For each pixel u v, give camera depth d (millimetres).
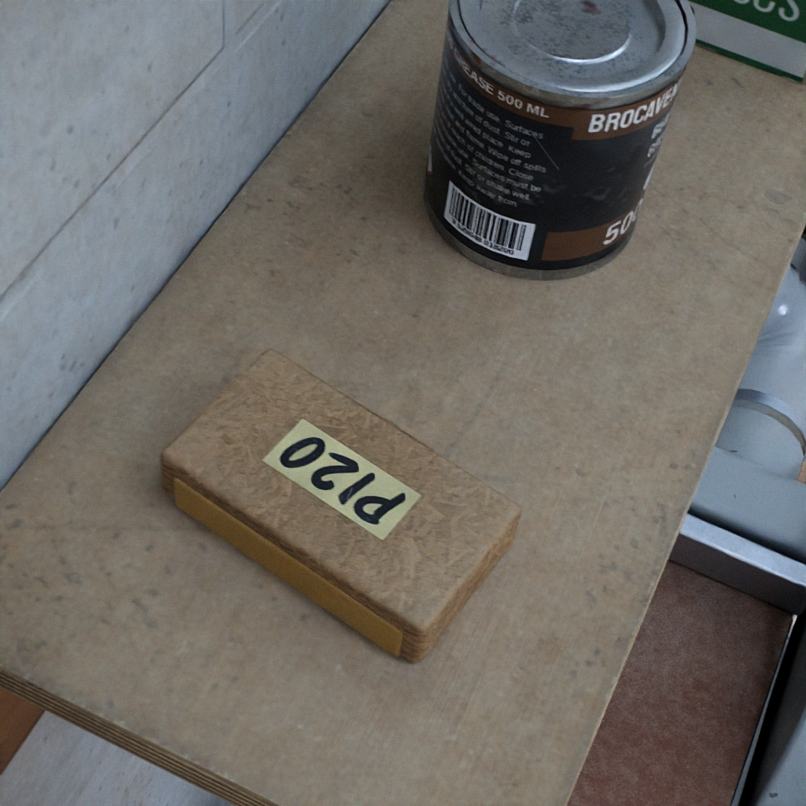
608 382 533
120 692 440
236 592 464
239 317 534
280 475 462
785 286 1204
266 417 475
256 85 550
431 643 451
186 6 466
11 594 456
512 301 553
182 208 532
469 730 444
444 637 462
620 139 504
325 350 529
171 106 486
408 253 562
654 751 979
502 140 508
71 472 486
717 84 644
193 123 509
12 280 431
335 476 463
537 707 451
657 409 528
